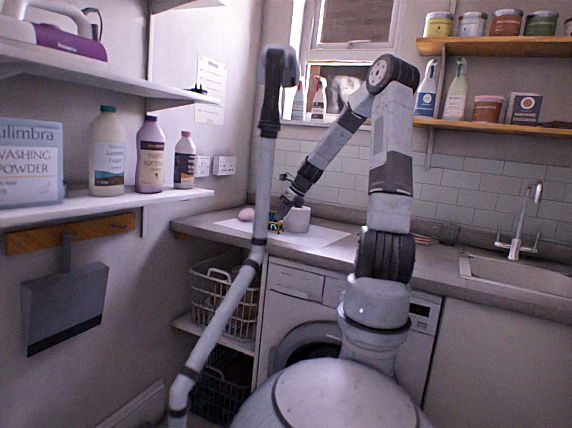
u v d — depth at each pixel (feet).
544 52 4.340
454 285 3.463
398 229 2.874
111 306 4.201
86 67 2.615
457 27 4.930
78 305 3.619
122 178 3.417
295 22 6.007
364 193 5.730
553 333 3.199
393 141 3.027
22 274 3.213
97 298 3.818
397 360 3.883
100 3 3.449
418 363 3.792
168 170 4.687
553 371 3.234
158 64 4.235
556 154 4.641
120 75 2.887
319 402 2.366
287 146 6.179
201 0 3.855
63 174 3.412
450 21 4.532
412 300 3.727
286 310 4.379
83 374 3.991
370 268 2.826
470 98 4.974
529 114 4.214
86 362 4.003
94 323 3.902
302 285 4.233
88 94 3.504
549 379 3.255
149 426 4.877
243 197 6.527
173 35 4.367
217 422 5.264
